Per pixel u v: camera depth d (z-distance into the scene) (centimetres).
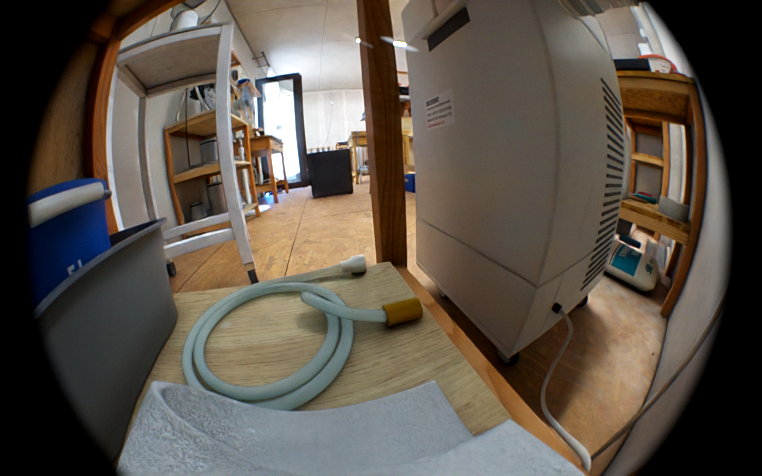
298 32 203.7
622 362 16.1
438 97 29.8
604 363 18.8
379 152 28.5
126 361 6.7
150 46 17.4
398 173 30.3
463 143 27.3
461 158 28.6
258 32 174.2
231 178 47.6
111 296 7.2
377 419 9.8
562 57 10.8
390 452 7.3
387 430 8.9
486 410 9.7
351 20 195.8
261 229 122.2
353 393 12.5
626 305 27.8
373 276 28.6
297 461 6.2
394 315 18.5
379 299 23.6
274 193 214.4
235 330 18.3
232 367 13.6
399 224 32.9
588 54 11.7
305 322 20.2
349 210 149.9
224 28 30.3
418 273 62.5
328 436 8.4
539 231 17.8
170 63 32.4
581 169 15.7
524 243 20.1
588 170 16.4
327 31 216.6
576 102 12.9
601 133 16.0
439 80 28.2
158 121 67.5
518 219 20.5
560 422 14.2
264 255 82.9
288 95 283.5
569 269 20.9
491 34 15.2
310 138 519.6
